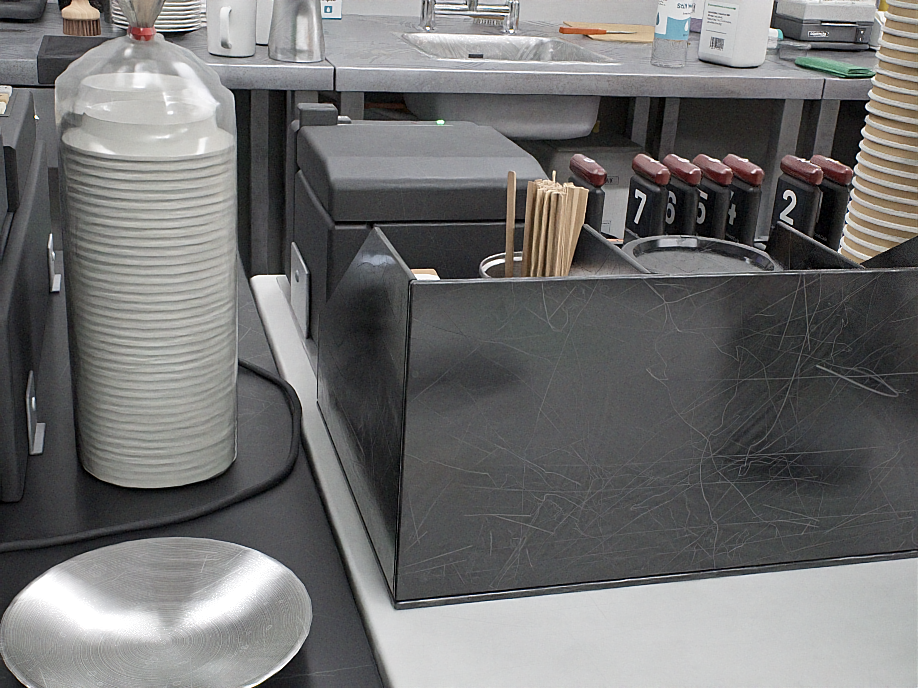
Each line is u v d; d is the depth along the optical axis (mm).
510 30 2491
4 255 636
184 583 513
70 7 2060
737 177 881
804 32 2524
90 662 464
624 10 2834
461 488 501
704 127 3002
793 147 2242
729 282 499
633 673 486
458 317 472
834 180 888
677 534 541
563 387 496
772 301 508
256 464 634
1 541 548
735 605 537
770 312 510
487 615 517
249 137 2648
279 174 2759
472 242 738
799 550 563
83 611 491
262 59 1952
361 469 576
